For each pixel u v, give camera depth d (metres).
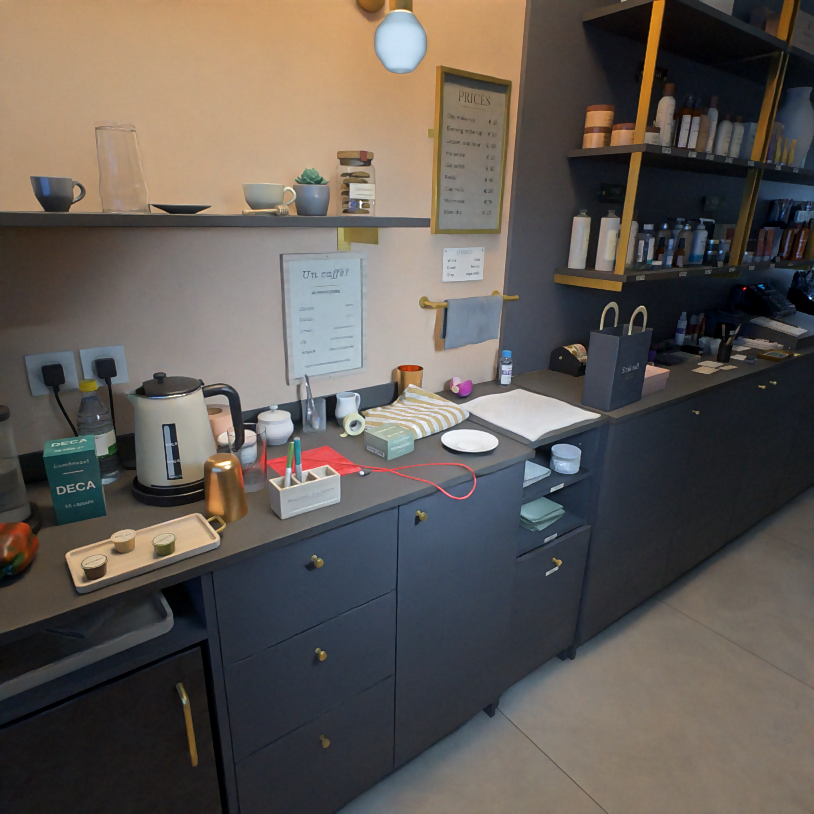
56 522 0.999
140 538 0.946
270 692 1.085
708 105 1.910
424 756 1.552
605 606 1.891
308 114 1.286
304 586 1.061
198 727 1.007
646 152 1.624
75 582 0.817
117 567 0.869
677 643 1.985
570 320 2.068
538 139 1.714
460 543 1.313
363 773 1.339
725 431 2.089
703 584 2.309
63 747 0.862
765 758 1.569
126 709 0.909
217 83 1.154
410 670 1.336
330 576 1.094
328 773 1.261
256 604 1.005
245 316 1.332
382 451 1.281
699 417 1.916
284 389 1.451
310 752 1.204
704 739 1.622
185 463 1.058
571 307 2.049
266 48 1.192
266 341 1.383
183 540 0.943
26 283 1.055
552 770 1.521
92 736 0.886
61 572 0.863
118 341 1.180
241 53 1.165
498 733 1.626
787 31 1.910
